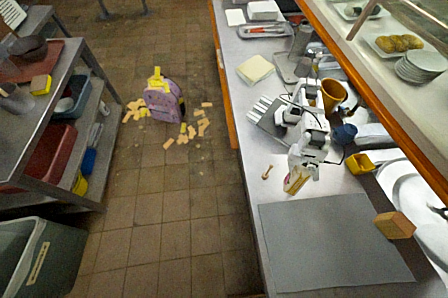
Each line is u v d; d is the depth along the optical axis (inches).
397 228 21.04
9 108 34.99
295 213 23.52
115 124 66.91
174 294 47.00
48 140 45.15
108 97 81.78
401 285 20.39
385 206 24.26
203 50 99.72
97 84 60.05
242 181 60.88
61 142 44.92
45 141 45.01
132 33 108.46
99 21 115.59
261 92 34.86
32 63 44.85
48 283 40.96
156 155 66.86
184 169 64.04
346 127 26.83
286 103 31.67
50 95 39.56
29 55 42.67
